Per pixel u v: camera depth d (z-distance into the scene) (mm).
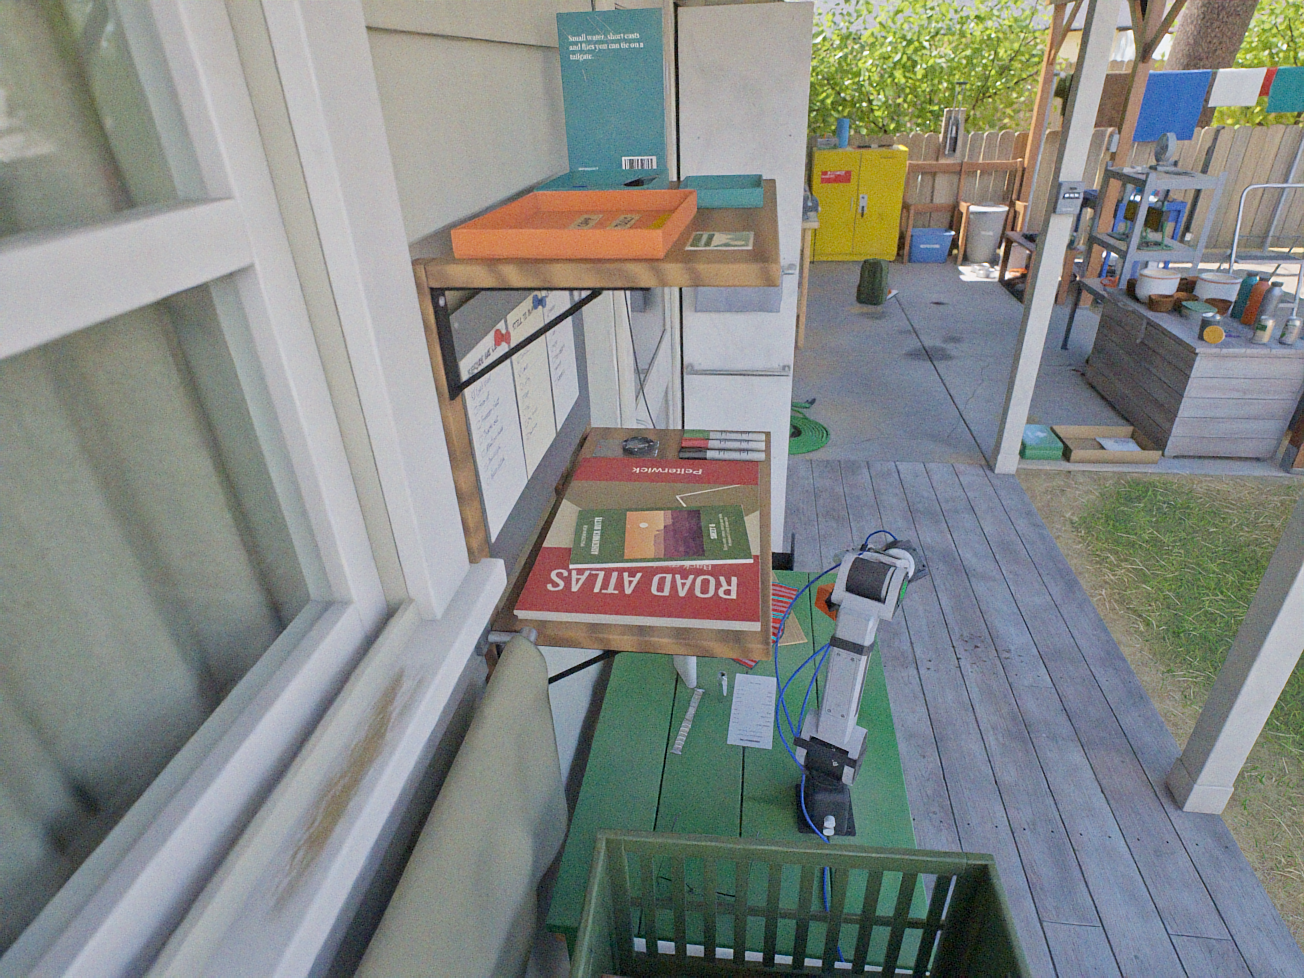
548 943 1206
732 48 2203
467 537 782
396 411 617
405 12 620
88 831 528
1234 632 2615
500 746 685
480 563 798
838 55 9670
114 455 558
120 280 402
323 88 499
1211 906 1767
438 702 648
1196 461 3722
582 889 1093
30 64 454
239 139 489
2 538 462
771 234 707
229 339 543
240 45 484
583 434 1292
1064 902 1789
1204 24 6997
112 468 539
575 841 1162
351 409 611
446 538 728
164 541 609
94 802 556
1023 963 633
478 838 615
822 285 7000
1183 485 3527
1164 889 1807
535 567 922
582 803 1223
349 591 652
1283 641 1694
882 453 3918
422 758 695
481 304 774
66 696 519
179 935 430
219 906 453
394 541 676
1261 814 1986
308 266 554
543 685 795
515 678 749
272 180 526
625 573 904
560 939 1122
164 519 603
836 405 4496
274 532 689
